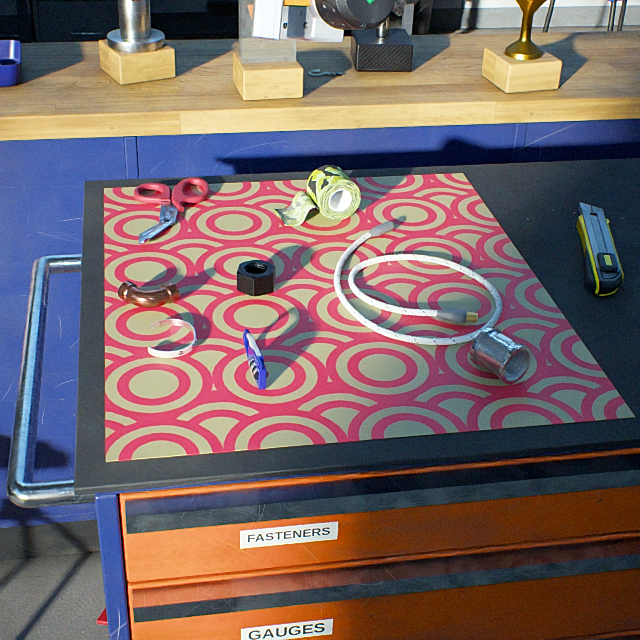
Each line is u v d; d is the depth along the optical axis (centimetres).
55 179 169.2
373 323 112.7
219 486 95.3
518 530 104.6
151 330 111.4
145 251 126.3
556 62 178.6
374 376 105.4
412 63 191.0
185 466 92.8
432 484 96.9
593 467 99.8
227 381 103.9
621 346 111.9
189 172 172.6
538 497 102.7
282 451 95.0
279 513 94.8
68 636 193.5
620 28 477.7
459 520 102.5
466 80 184.0
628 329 114.9
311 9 96.1
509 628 112.0
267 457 94.3
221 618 103.8
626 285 123.3
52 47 192.2
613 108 179.7
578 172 151.1
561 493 103.0
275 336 111.2
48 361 186.5
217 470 92.5
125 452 94.0
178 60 188.2
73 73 180.4
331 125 172.4
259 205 138.2
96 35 437.8
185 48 194.2
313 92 176.2
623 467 99.9
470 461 98.8
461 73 187.1
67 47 192.5
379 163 177.7
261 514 94.5
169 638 103.9
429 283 121.9
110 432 96.4
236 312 115.0
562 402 102.7
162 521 92.9
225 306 116.0
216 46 195.9
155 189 140.7
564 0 538.6
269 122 170.3
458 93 178.1
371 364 107.2
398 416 99.9
